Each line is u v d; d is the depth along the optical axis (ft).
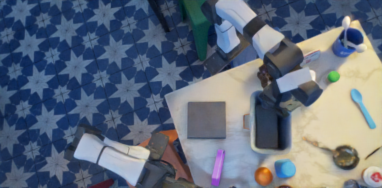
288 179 3.523
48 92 6.925
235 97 3.814
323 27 6.286
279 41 2.297
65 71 6.970
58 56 7.079
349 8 6.287
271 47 2.292
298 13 6.428
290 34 6.360
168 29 6.685
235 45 3.407
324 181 3.462
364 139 3.490
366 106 3.561
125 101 6.601
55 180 6.469
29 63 7.156
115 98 6.650
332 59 3.731
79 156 2.482
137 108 6.527
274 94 2.704
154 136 3.830
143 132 6.398
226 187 3.608
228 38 3.177
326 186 3.448
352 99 3.600
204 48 6.027
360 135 3.505
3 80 7.167
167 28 6.623
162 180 2.365
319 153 3.531
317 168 3.501
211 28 6.653
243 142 3.686
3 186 6.617
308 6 6.427
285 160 3.384
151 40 6.808
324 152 3.525
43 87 6.970
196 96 3.892
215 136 3.695
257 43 2.335
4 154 6.770
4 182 6.632
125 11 7.060
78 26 7.165
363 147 3.474
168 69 6.605
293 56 2.255
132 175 2.383
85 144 2.494
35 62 7.138
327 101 3.638
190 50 6.620
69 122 6.695
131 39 6.888
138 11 7.009
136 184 2.362
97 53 6.943
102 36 7.014
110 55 6.884
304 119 3.635
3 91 7.105
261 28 2.326
